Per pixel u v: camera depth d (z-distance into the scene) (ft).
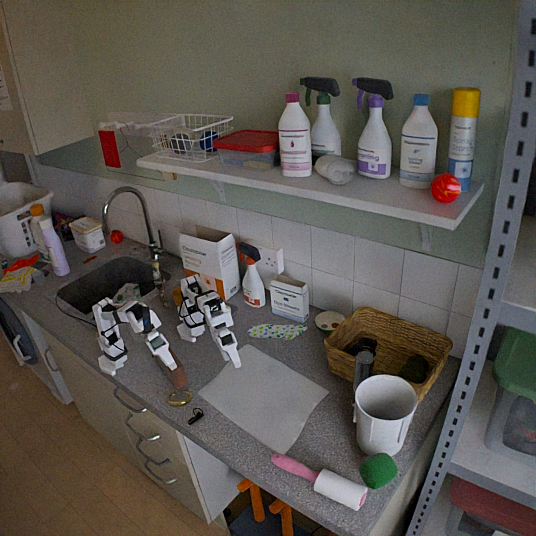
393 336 3.939
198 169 3.758
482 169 2.943
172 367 3.279
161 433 4.321
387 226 3.705
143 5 4.267
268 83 3.789
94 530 5.469
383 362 3.851
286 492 2.865
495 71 2.567
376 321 4.257
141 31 4.473
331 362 3.747
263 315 4.685
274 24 3.453
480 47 2.554
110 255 6.269
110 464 6.478
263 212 4.599
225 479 5.016
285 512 4.500
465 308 3.533
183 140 3.888
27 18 4.730
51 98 5.351
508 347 2.554
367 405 3.200
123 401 4.225
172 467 4.699
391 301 4.024
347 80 3.301
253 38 3.651
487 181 2.959
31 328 6.654
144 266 5.995
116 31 4.727
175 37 4.211
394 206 2.712
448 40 2.666
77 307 5.834
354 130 3.478
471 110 2.531
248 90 3.967
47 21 4.945
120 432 5.462
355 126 3.455
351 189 3.023
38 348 6.854
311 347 4.168
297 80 3.588
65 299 5.656
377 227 3.777
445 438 2.667
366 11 2.923
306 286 4.357
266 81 3.792
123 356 4.036
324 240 4.215
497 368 2.416
